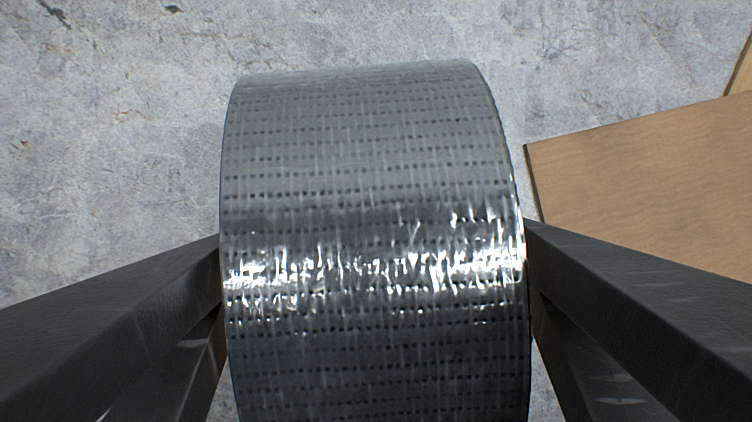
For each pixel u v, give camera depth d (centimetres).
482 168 8.9
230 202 8.8
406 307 8.5
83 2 25.7
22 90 25.1
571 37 29.5
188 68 26.3
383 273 8.5
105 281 7.4
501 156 9.0
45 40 25.4
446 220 8.7
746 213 29.8
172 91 26.2
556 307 8.9
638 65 30.1
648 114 30.1
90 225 25.4
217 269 9.1
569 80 29.4
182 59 26.3
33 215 25.0
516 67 29.0
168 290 7.4
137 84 25.9
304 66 27.2
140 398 8.1
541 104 29.1
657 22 30.4
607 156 29.1
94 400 5.8
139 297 6.9
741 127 29.9
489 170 8.9
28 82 25.2
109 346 6.1
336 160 9.0
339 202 8.7
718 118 29.8
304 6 27.3
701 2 30.9
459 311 8.6
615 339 6.6
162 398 8.1
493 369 8.8
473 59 28.6
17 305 6.6
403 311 8.5
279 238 8.6
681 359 5.4
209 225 26.2
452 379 8.8
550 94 29.2
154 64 26.1
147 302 6.9
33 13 25.3
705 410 5.1
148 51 26.1
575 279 7.6
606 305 6.8
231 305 8.5
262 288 8.5
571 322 8.7
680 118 29.6
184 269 8.0
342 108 9.7
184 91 26.3
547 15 29.4
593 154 29.0
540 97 29.1
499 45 28.9
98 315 6.3
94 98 25.6
